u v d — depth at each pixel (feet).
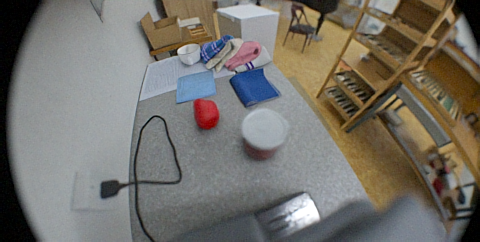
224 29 4.842
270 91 1.515
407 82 2.131
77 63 0.631
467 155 1.066
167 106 1.433
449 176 2.479
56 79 0.457
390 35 3.043
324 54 7.759
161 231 0.780
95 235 0.464
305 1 6.752
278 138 0.851
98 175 0.569
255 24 4.085
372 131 4.586
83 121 0.660
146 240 0.728
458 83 1.671
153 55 2.183
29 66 0.270
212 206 0.906
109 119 0.945
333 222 0.309
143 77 1.778
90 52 0.766
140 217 0.810
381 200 3.162
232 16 3.925
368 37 2.848
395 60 2.198
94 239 0.444
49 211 0.274
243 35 4.189
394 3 8.354
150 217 0.827
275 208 0.799
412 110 2.214
